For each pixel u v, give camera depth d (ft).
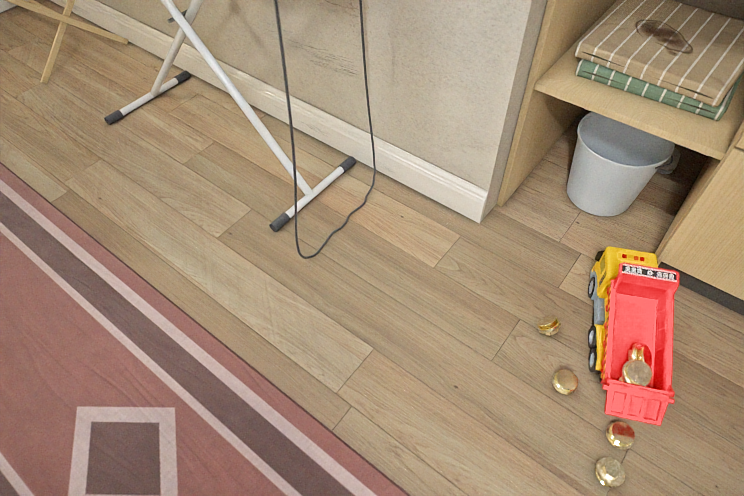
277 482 3.621
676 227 4.106
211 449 3.775
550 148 5.744
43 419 3.947
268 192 5.439
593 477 3.607
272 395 4.021
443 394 4.011
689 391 3.976
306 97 5.651
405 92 4.651
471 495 3.555
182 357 4.244
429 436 3.812
